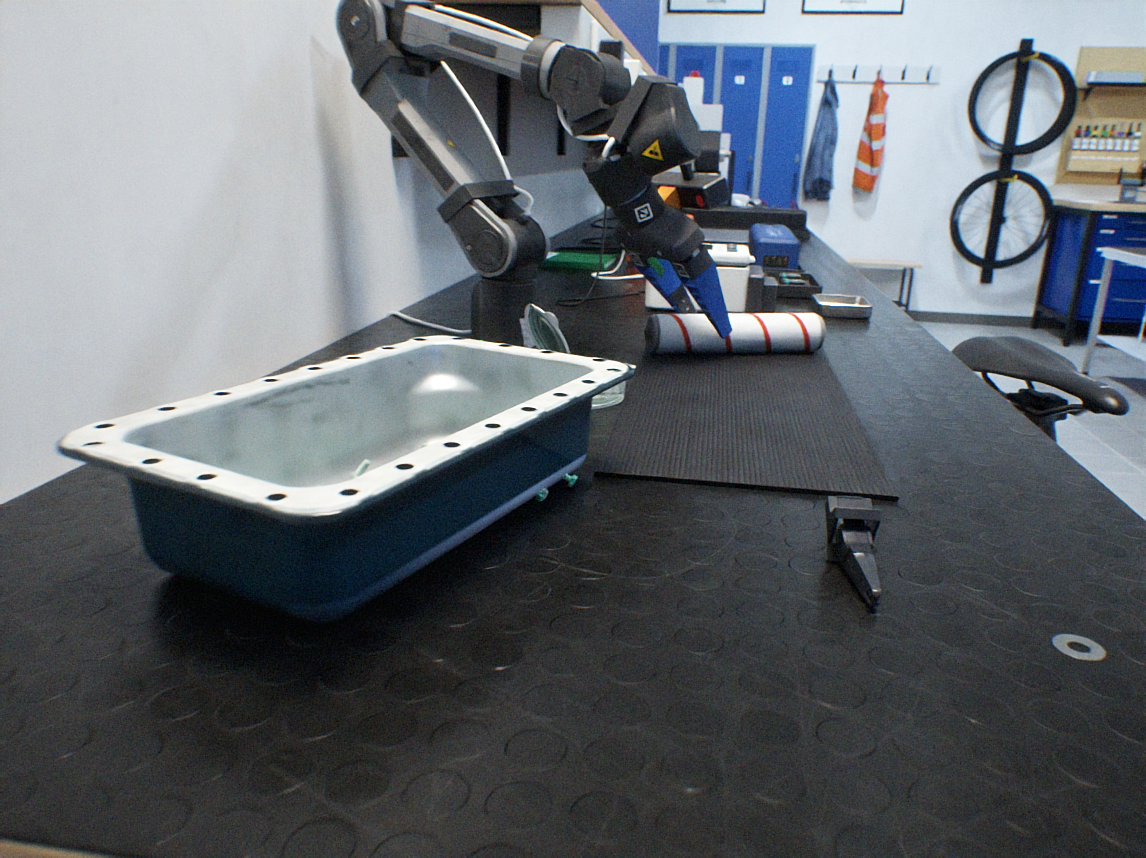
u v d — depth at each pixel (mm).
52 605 431
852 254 6138
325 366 583
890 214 6018
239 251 838
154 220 708
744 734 350
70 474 598
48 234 597
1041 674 397
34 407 596
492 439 453
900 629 432
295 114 928
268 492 372
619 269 1709
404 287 1295
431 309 1236
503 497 517
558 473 577
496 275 919
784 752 340
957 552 518
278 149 898
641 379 875
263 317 892
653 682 383
